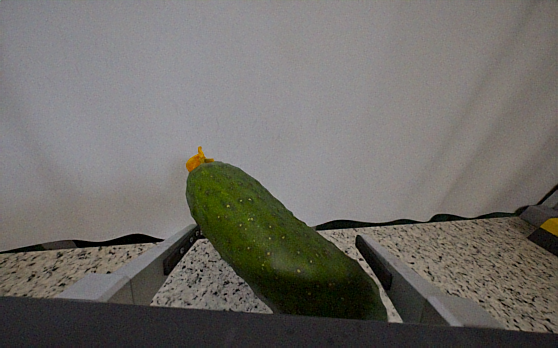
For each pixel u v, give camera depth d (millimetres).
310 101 217
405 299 65
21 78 160
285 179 267
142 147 209
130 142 206
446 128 263
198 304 211
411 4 187
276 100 215
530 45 232
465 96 241
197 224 112
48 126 183
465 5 195
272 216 97
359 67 206
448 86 233
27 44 152
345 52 196
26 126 183
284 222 97
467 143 295
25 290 208
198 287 227
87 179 221
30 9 144
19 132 190
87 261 243
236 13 172
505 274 281
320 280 80
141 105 187
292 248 87
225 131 227
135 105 187
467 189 369
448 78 229
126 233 282
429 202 351
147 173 225
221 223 94
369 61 205
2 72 157
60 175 211
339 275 82
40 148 195
